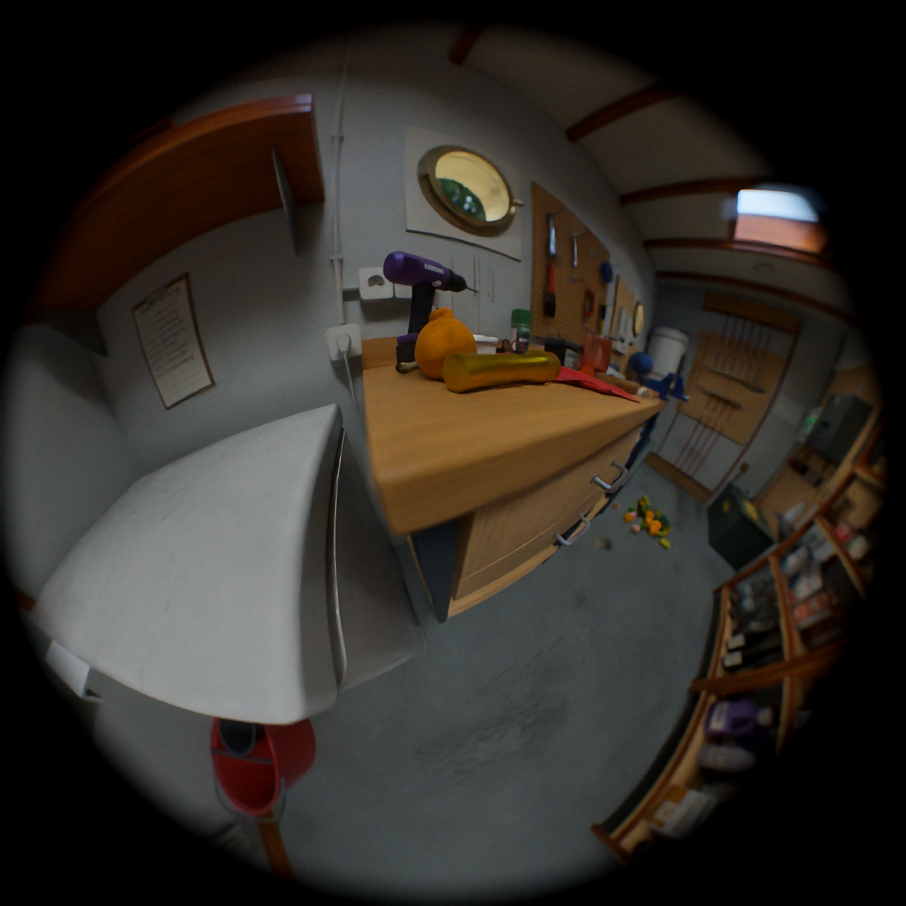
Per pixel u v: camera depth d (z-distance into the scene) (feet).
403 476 0.171
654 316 2.741
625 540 2.566
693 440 2.922
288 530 0.310
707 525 1.945
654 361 3.092
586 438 0.312
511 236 0.968
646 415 0.642
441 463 0.184
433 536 0.377
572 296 1.551
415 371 0.867
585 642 1.370
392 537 2.864
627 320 2.052
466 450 0.197
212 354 0.658
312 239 0.572
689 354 2.260
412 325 0.870
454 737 0.673
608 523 3.016
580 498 0.759
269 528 0.301
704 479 2.611
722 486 1.925
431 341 0.468
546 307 1.500
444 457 0.187
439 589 0.670
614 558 2.328
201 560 0.183
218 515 0.301
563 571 2.391
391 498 0.177
